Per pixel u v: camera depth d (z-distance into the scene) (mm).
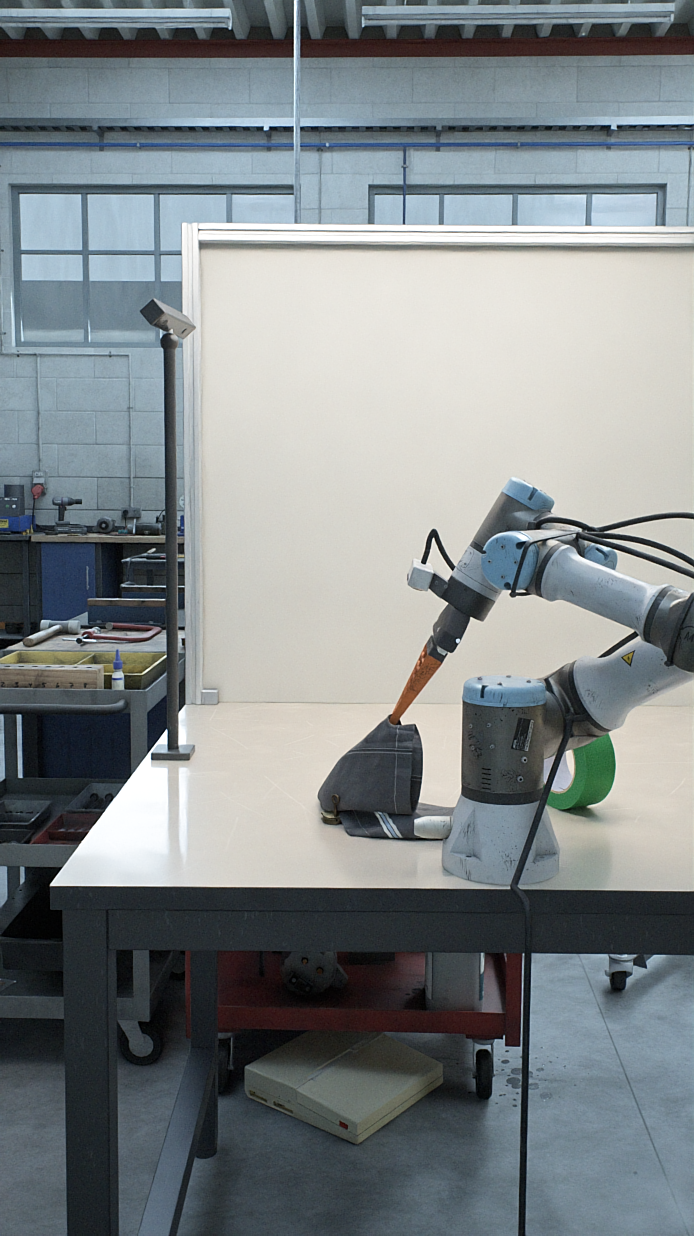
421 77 8707
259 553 2221
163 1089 2552
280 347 2179
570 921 1244
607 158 8724
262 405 2190
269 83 8750
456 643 1367
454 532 2216
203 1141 2290
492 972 2796
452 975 2543
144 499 9124
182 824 1450
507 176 8763
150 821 1462
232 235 2127
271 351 2179
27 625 8543
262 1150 2324
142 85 8784
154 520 9139
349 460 2201
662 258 2160
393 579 2226
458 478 2205
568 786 1509
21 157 8872
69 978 1251
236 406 2191
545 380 2185
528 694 1244
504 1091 2555
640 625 1176
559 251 2159
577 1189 2208
